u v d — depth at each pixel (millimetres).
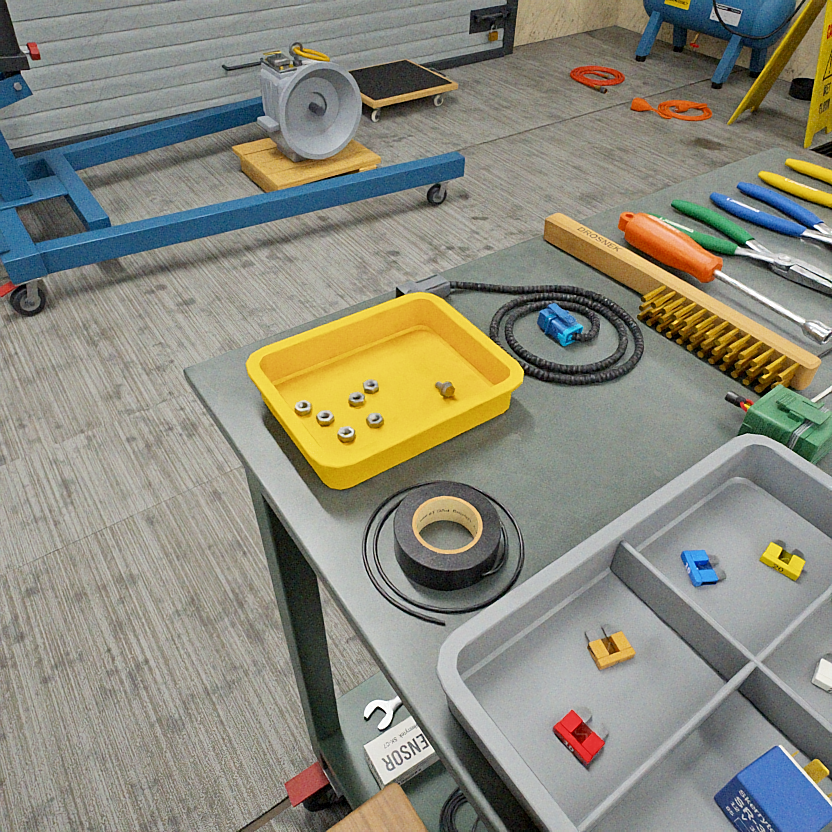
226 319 1912
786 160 735
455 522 376
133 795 1032
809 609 310
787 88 3391
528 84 3366
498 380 445
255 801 1029
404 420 428
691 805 272
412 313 488
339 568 354
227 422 430
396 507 383
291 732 1103
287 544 569
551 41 3899
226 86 2939
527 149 2795
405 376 459
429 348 482
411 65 3224
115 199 2417
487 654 313
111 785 1041
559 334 488
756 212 625
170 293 1999
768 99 3272
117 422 1609
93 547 1354
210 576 1310
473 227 2316
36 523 1393
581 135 2912
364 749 828
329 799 1007
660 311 505
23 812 1013
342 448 410
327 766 939
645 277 526
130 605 1263
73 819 1007
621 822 267
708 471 361
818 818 245
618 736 291
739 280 560
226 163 2648
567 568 316
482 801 275
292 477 398
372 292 2022
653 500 346
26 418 1613
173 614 1251
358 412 433
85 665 1178
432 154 2743
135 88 2735
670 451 418
